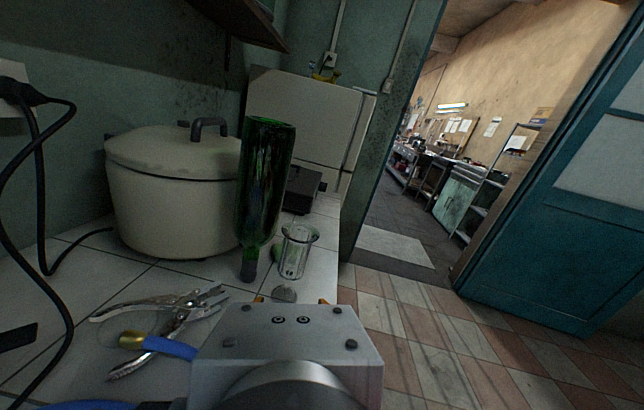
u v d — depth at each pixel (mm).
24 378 232
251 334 115
